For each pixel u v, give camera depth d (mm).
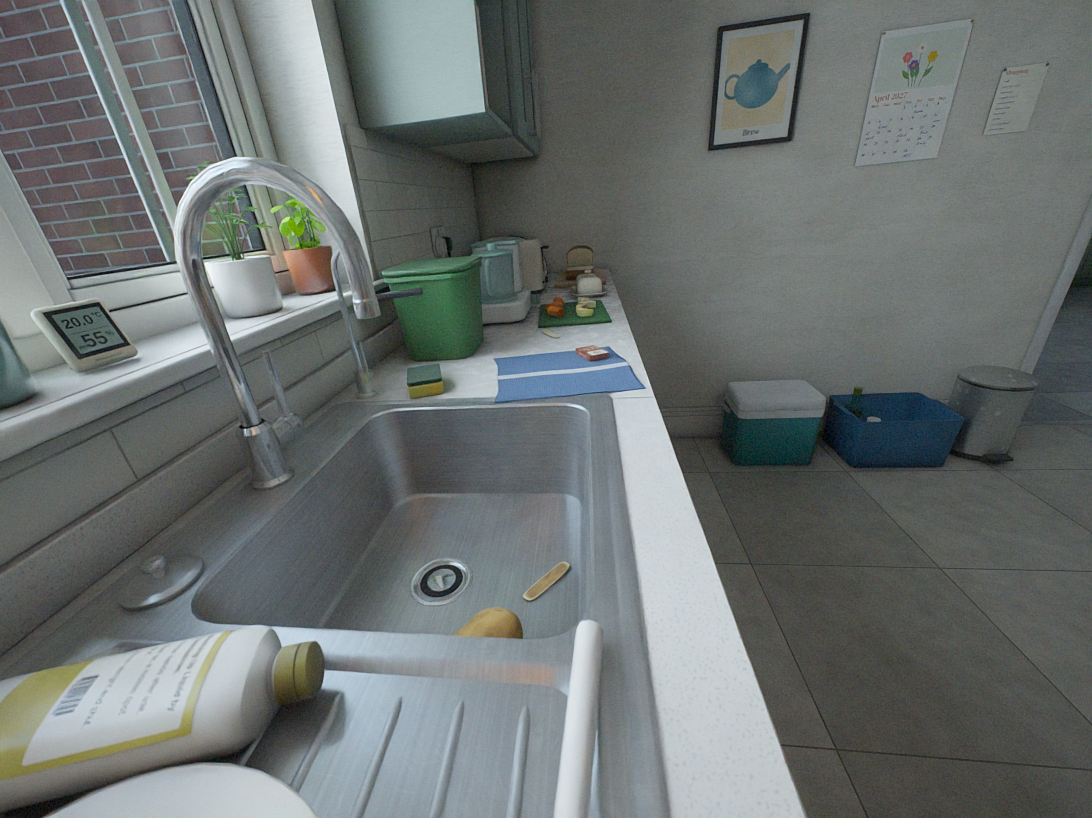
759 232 1970
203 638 312
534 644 330
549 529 709
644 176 1932
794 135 1802
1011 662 1183
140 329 666
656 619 343
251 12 867
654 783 244
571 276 1750
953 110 1706
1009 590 1381
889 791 961
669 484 500
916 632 1284
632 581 374
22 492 393
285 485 570
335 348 886
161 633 372
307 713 305
